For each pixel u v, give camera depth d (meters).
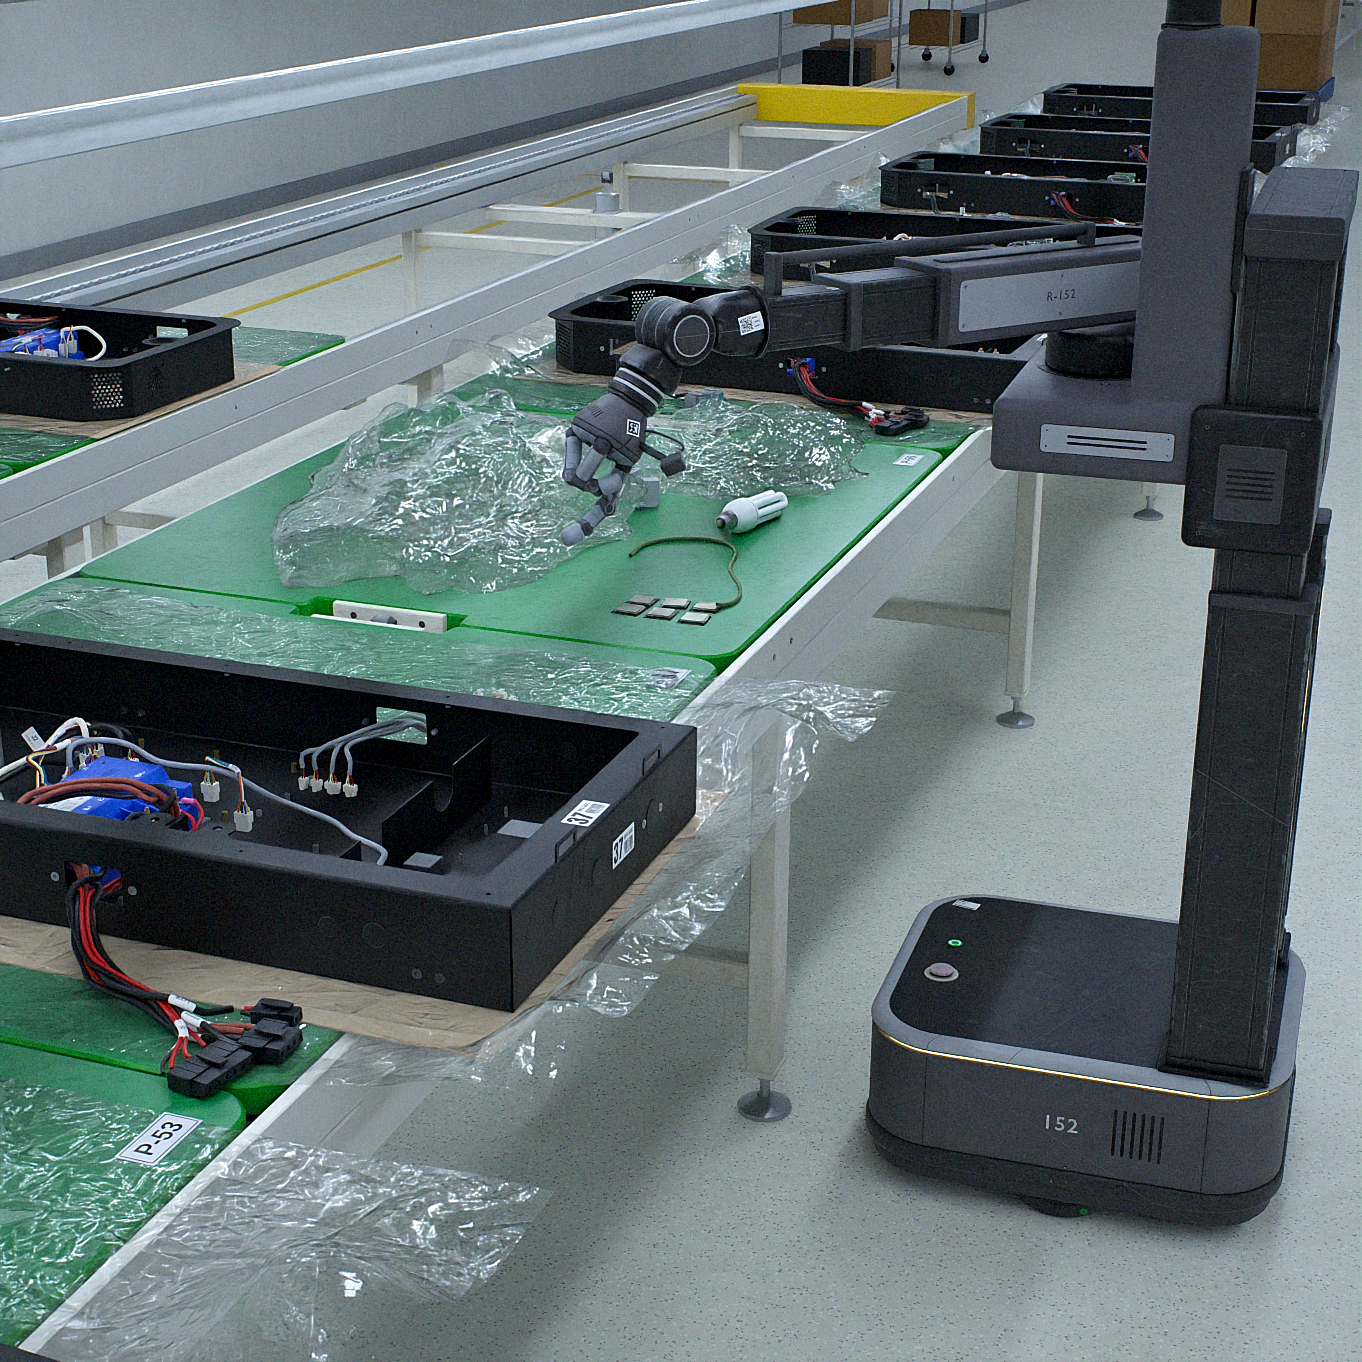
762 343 2.554
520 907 1.908
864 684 4.999
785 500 3.359
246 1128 1.771
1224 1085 2.902
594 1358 2.769
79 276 5.302
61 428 3.837
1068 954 3.236
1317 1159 3.198
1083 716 4.822
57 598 2.986
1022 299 2.712
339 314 8.884
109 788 2.166
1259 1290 2.907
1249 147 2.566
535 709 2.325
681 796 2.269
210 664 2.446
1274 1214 3.069
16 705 2.588
